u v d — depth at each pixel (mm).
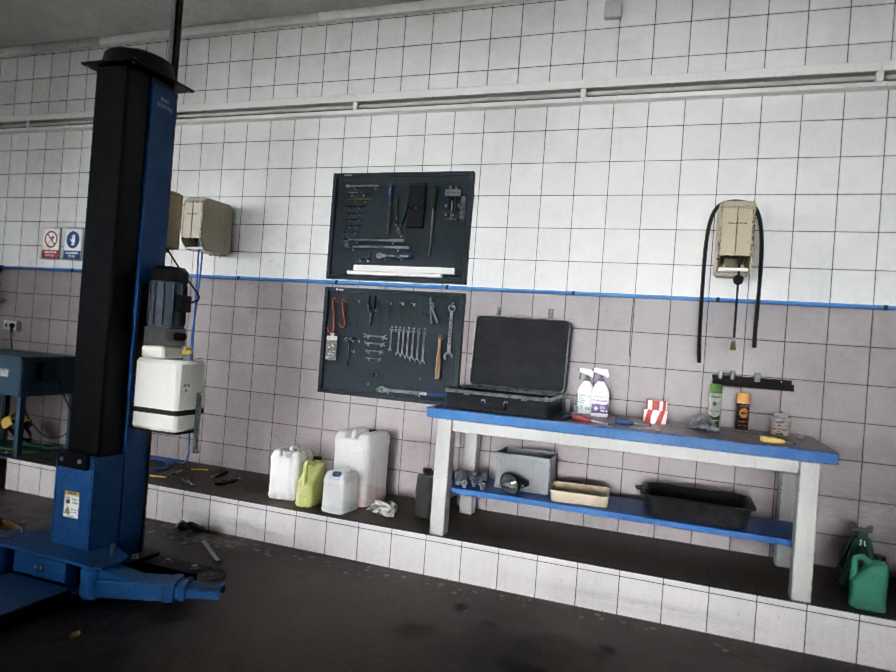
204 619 2730
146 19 4796
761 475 3528
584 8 3921
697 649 2793
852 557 2869
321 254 4477
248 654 2467
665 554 3406
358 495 3876
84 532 2975
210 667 2354
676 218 3711
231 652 2473
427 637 2717
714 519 3124
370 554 3542
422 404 4197
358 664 2454
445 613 2969
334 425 4405
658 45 3771
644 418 3525
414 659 2524
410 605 3028
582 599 3159
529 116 4015
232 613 2806
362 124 4400
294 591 3090
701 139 3679
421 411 4198
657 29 3776
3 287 5491
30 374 4660
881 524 3336
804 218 3494
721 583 3027
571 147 3923
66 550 2952
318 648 2554
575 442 3232
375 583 3264
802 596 2864
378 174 4316
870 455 3361
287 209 4578
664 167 3741
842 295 3424
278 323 4576
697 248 3669
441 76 4218
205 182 4822
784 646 2864
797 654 2817
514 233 4026
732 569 3243
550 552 3297
